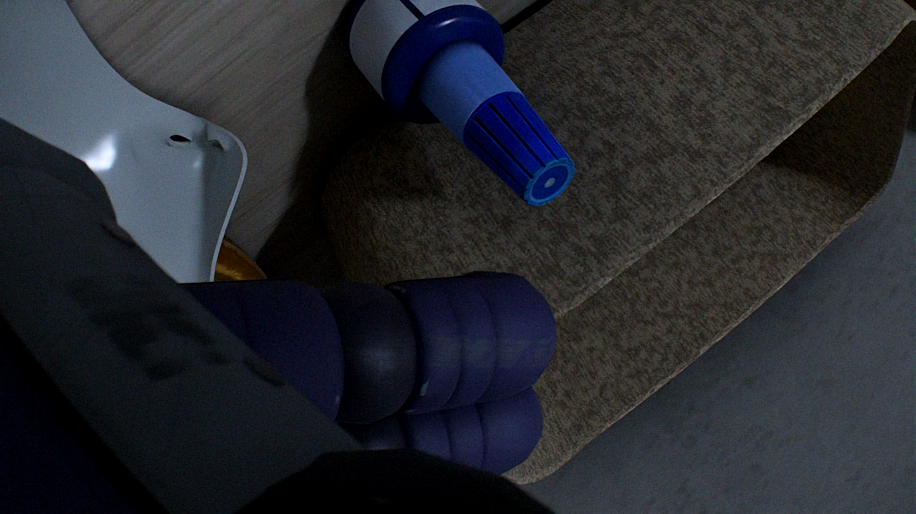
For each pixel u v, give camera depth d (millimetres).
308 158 263
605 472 337
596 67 235
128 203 205
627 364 327
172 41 206
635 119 220
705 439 326
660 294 337
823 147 329
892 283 323
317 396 70
